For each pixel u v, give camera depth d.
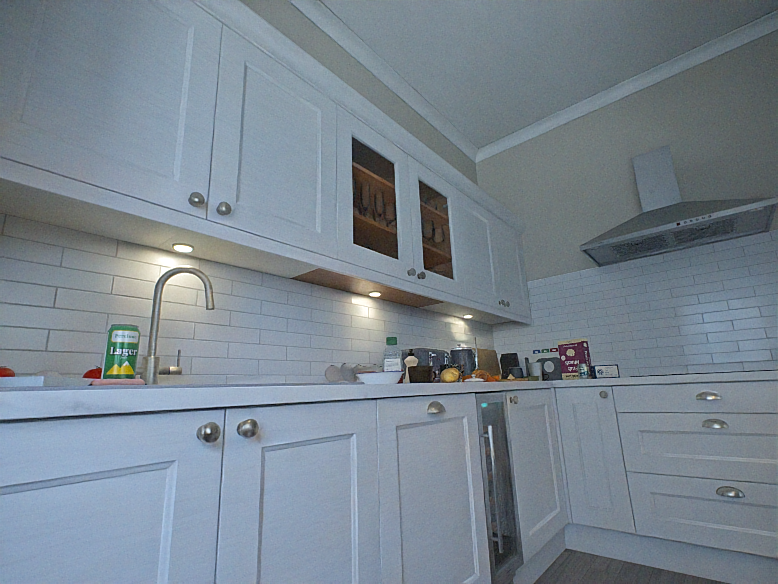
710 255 2.384
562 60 2.606
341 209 1.583
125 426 0.651
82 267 1.157
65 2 0.959
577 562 1.963
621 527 1.948
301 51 1.494
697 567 1.781
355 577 0.962
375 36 2.375
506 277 2.827
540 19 2.307
